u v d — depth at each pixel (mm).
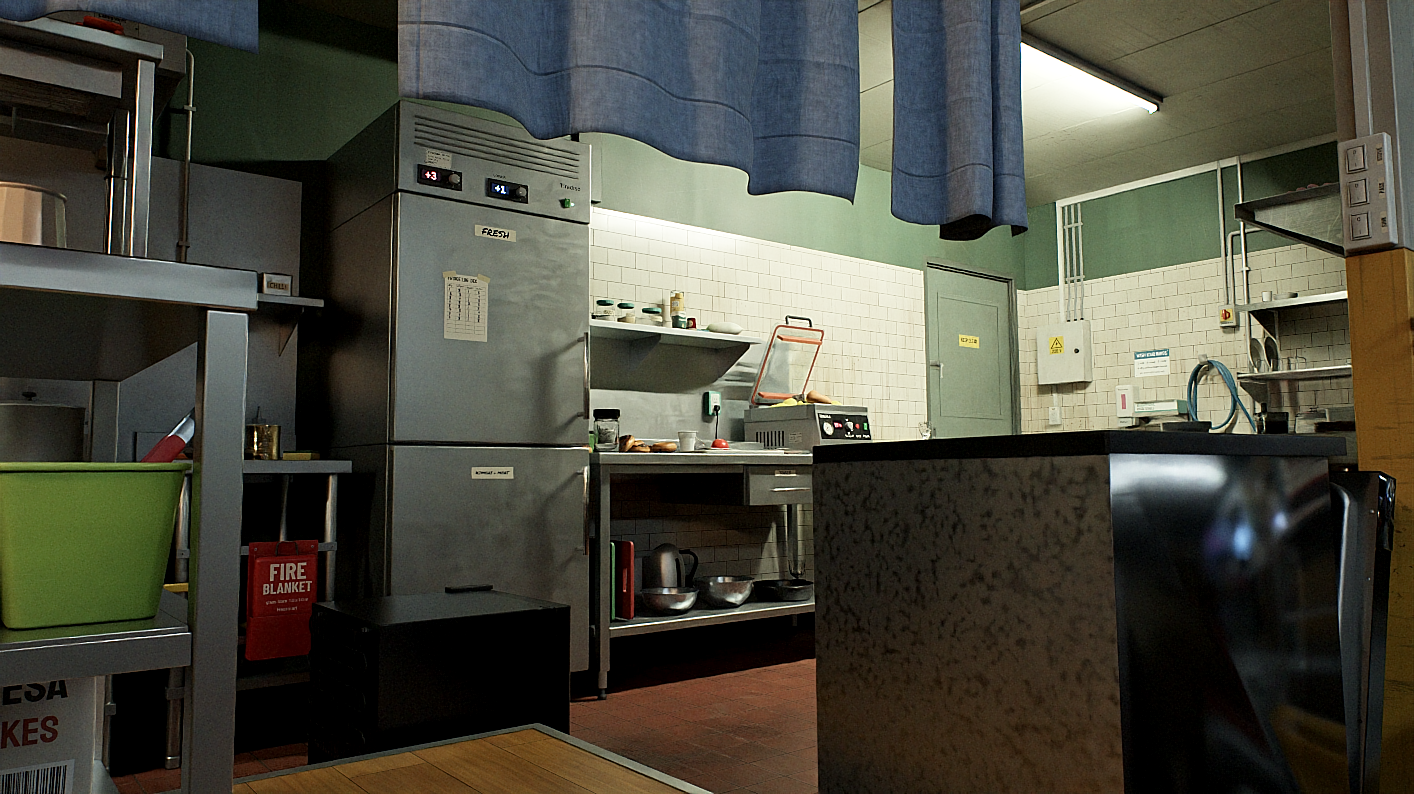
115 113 1622
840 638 1624
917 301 5714
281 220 3499
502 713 2143
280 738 2964
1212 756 1267
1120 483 1212
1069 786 1234
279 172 3508
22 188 943
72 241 3095
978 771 1361
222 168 3388
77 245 3102
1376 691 1509
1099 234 6028
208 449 902
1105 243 5994
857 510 1600
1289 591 1397
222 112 3402
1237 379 5006
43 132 1545
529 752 1890
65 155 3099
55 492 876
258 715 3251
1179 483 1277
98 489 897
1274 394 5194
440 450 3028
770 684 3681
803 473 4099
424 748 1916
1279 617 1378
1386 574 1555
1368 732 1486
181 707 2684
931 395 5795
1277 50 4035
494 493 3132
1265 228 2258
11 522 858
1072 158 5409
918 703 1465
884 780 1521
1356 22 1845
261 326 3431
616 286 4389
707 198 4761
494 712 2132
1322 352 5023
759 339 4546
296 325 3506
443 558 3010
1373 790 1480
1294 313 5136
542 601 2358
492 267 3184
